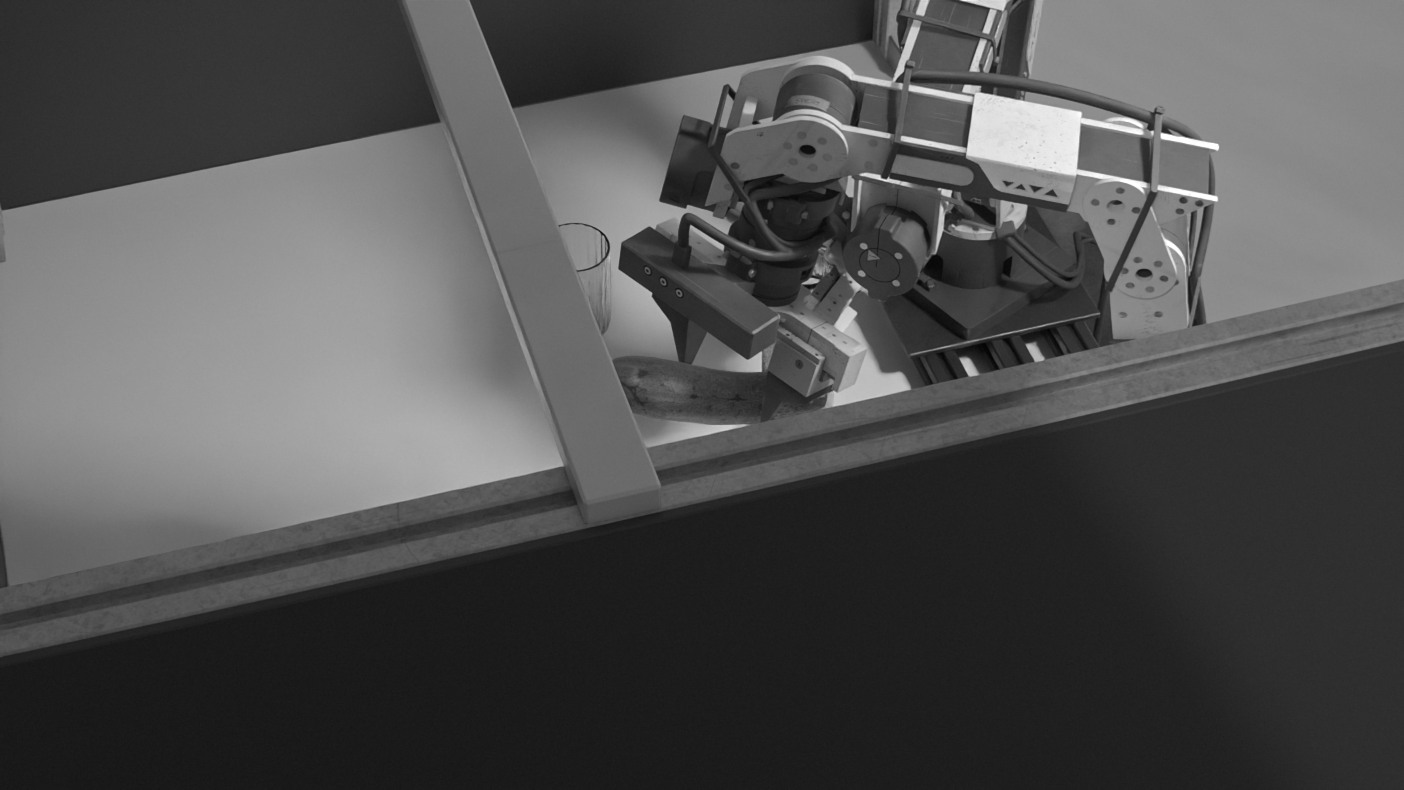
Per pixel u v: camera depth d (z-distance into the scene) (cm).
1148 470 113.3
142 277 225.0
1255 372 111.4
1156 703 128.5
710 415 173.2
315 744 110.7
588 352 111.3
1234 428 112.8
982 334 211.3
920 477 108.8
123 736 106.6
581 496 105.1
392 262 225.4
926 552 113.0
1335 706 134.5
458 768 115.1
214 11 223.1
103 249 228.0
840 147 156.7
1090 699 126.3
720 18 240.3
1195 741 132.6
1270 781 138.5
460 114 123.9
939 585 115.1
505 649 109.5
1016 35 195.4
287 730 109.4
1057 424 109.4
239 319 220.6
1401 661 133.1
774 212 161.7
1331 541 122.1
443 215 229.9
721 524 107.3
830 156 157.5
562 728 115.0
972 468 109.4
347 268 225.0
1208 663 127.1
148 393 214.1
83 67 223.4
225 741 108.8
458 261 225.3
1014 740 127.1
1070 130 157.6
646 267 163.3
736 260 165.1
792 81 159.3
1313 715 134.5
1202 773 135.5
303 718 109.1
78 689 103.5
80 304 222.6
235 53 227.2
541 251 116.2
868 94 159.3
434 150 236.9
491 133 122.7
